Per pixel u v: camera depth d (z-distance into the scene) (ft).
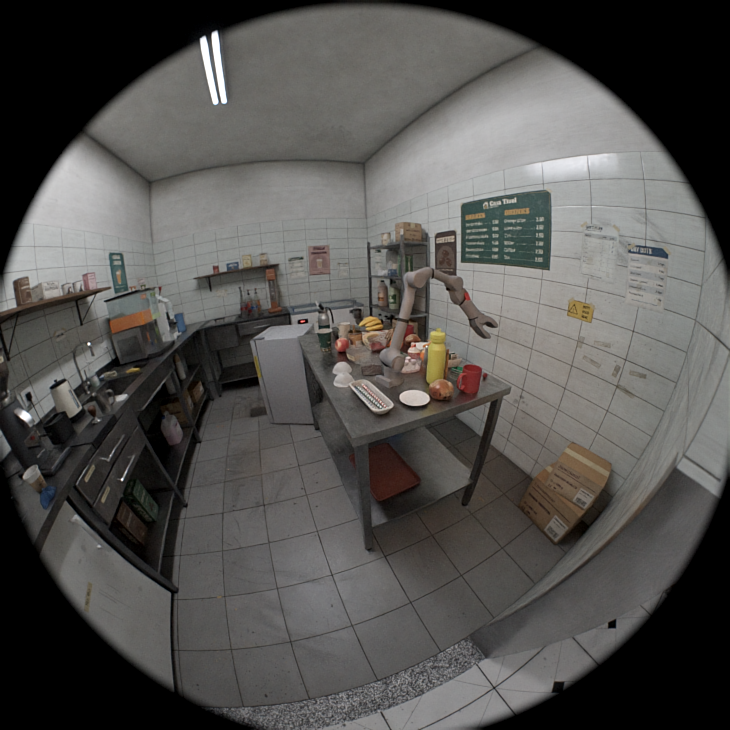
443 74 2.898
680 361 1.698
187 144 4.583
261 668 1.659
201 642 1.788
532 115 2.407
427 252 6.879
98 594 1.001
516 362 4.955
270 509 4.557
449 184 5.257
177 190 6.662
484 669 1.546
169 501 3.737
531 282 4.118
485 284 5.304
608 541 0.815
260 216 8.634
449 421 7.258
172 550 3.226
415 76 3.113
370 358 4.422
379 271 8.690
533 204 3.434
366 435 2.497
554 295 3.707
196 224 7.675
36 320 1.910
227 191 7.608
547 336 4.070
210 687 1.132
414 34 1.708
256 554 3.549
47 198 1.425
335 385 3.505
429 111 4.605
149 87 1.577
